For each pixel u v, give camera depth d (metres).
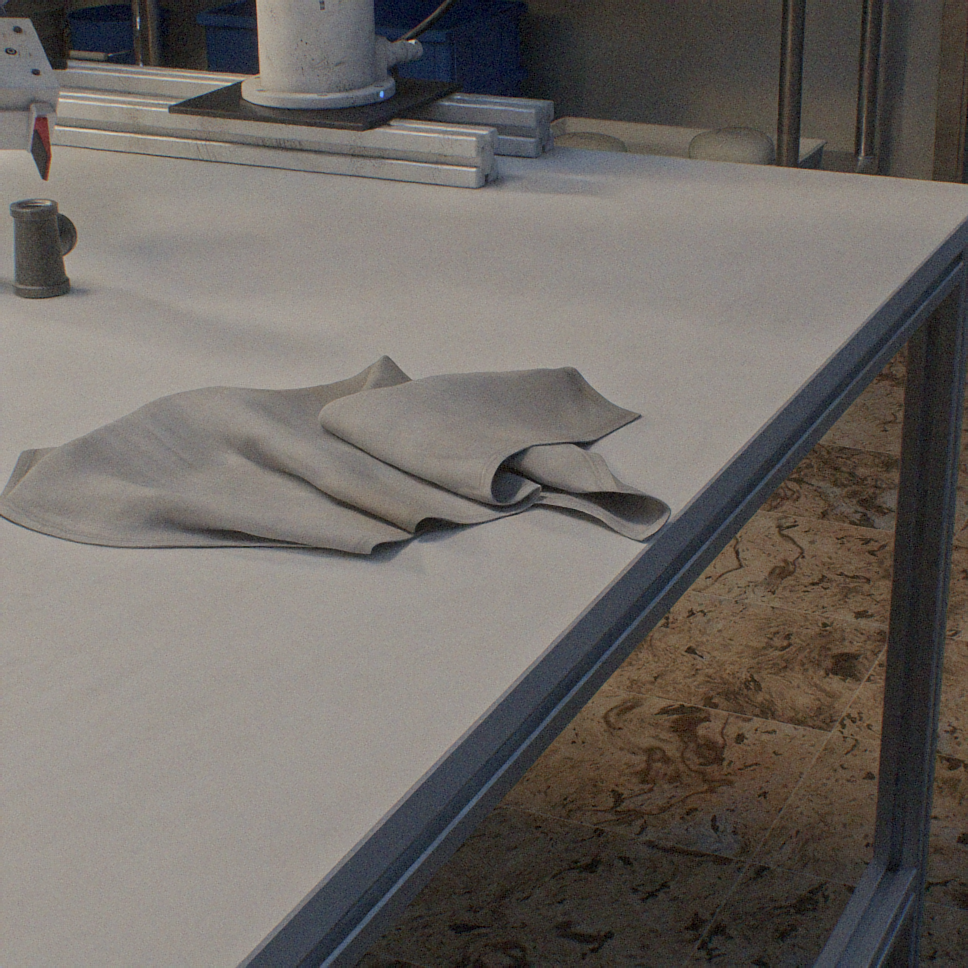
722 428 1.131
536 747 0.919
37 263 1.357
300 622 0.913
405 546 0.988
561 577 0.954
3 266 1.435
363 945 0.785
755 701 2.541
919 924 1.844
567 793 2.344
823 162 4.261
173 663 0.878
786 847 2.235
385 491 1.018
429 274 1.408
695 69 4.490
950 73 4.255
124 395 1.189
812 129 4.428
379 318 1.318
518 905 2.138
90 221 1.543
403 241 1.485
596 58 4.575
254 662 0.878
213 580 0.955
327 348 1.264
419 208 1.570
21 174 1.681
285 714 0.835
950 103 4.276
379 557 0.977
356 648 0.889
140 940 0.691
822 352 1.248
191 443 1.093
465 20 4.473
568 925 2.104
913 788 1.770
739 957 2.051
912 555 1.703
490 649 0.887
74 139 1.763
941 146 4.315
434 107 1.735
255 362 1.240
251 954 0.685
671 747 2.438
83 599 0.937
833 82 4.374
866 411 3.480
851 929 1.710
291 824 0.758
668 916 2.117
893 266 1.415
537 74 4.647
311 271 1.417
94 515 1.011
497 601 0.931
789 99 3.751
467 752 0.823
